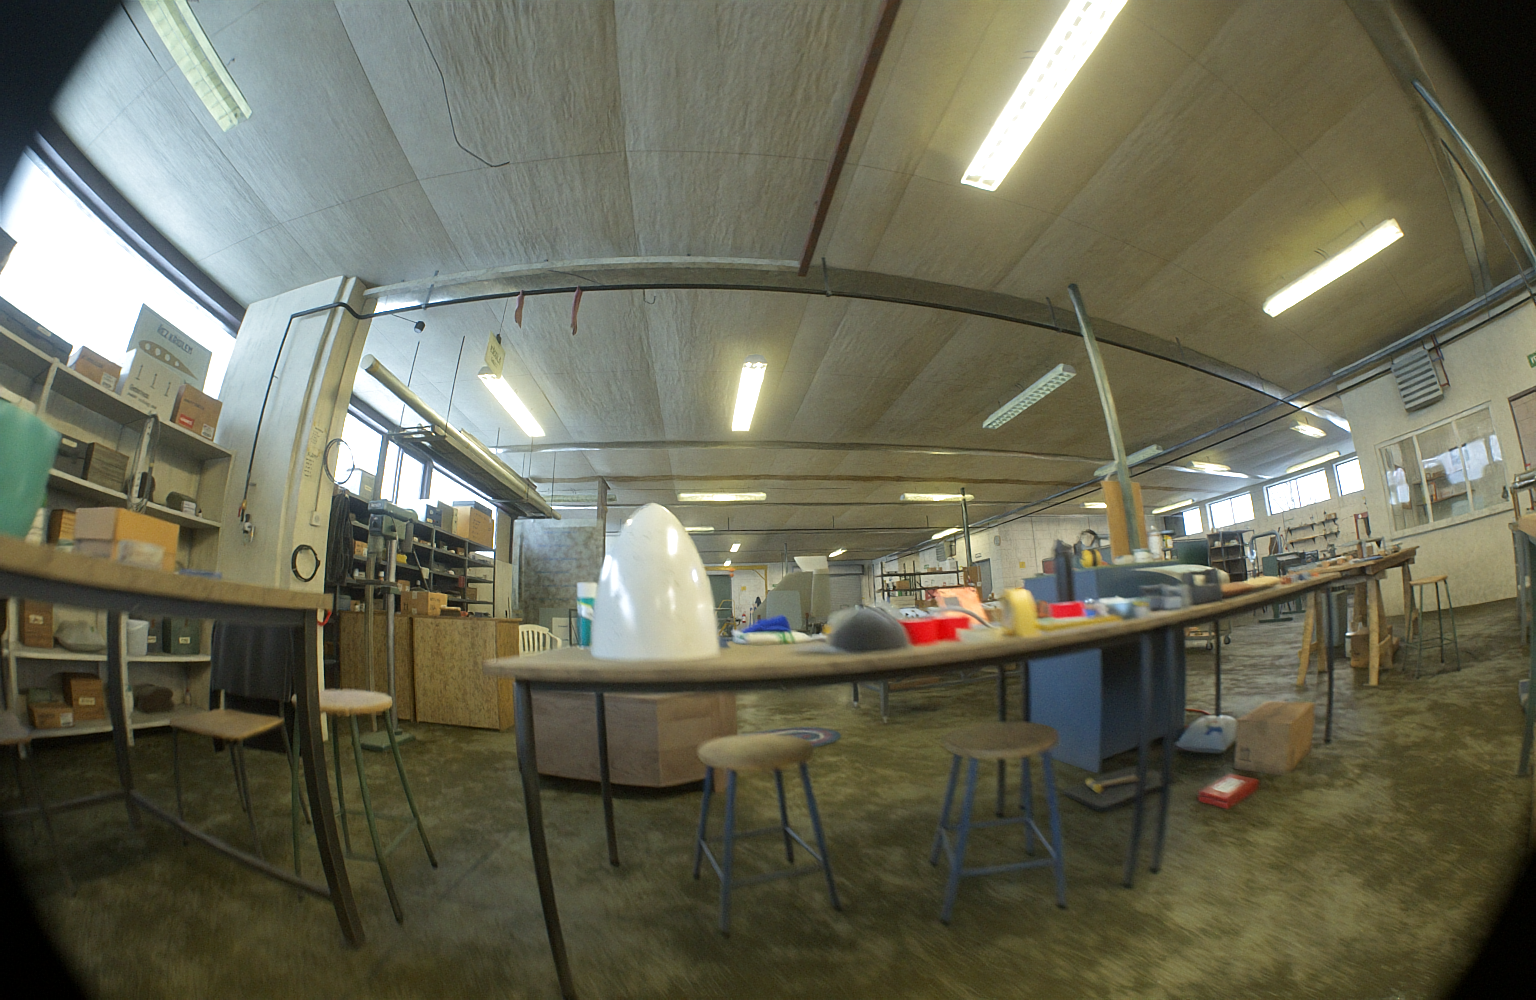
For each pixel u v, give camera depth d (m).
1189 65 1.051
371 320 2.713
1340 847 0.531
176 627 1.500
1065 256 2.743
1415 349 1.956
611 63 1.471
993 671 5.509
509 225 2.380
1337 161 1.015
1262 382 4.000
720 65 1.548
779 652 1.091
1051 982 0.640
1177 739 1.909
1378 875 0.333
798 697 4.999
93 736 0.705
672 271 3.063
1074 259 2.754
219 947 0.346
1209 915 0.624
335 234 1.972
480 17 1.048
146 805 0.519
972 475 8.458
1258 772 1.205
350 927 0.640
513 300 3.144
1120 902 0.841
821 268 3.101
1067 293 3.169
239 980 0.302
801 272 2.961
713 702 2.272
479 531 6.452
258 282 2.041
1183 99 1.257
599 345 3.933
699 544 15.347
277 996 0.335
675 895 1.219
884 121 1.879
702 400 5.188
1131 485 2.814
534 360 4.045
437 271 2.624
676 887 1.270
